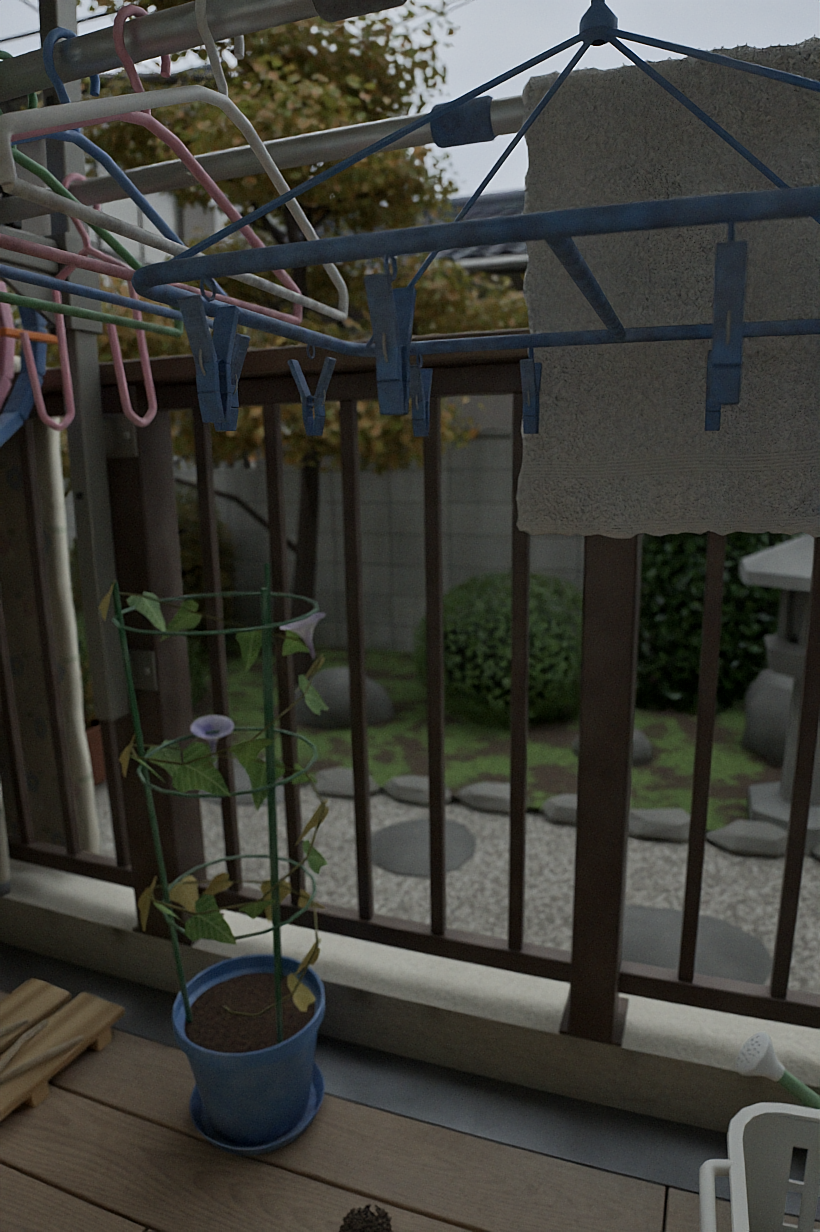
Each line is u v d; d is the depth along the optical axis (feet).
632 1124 3.186
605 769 2.996
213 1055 2.900
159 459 3.590
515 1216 2.782
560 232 0.988
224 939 2.711
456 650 12.120
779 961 3.056
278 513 3.448
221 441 11.546
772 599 11.256
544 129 2.033
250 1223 2.765
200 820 4.048
